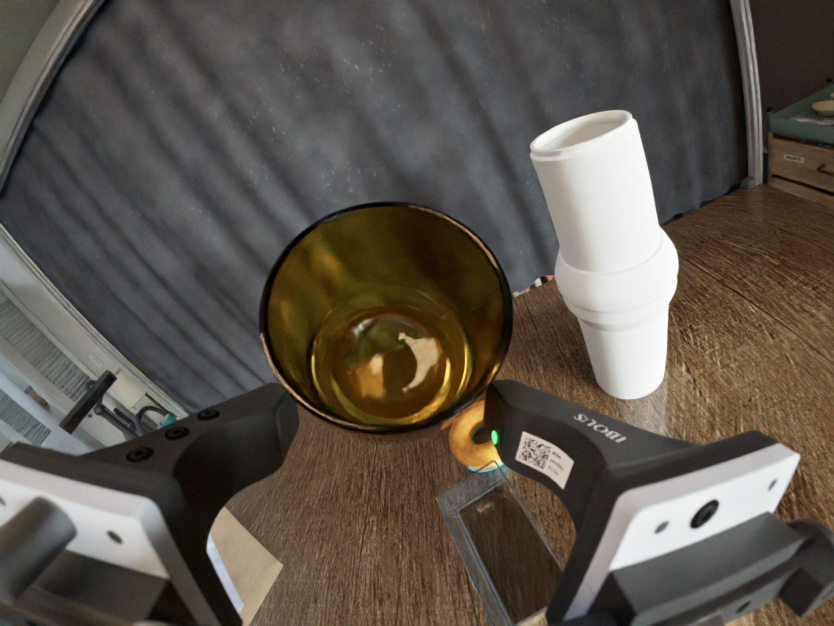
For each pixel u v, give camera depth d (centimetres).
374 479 43.7
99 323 64.2
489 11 34.6
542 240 53.5
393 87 41.0
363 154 46.3
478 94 40.9
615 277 23.3
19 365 130.6
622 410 32.5
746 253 35.5
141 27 32.2
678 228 47.3
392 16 35.2
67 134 40.3
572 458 7.3
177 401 80.1
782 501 16.7
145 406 177.0
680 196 47.8
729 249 37.9
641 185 19.7
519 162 46.3
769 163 61.4
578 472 7.1
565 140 25.1
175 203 48.7
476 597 25.5
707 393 27.6
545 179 22.8
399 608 27.7
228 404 8.7
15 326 134.9
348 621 28.4
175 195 48.2
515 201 50.8
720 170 43.4
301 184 47.7
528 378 43.7
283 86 40.2
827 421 17.7
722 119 39.2
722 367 28.3
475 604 25.0
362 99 40.9
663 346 28.5
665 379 31.9
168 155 44.8
